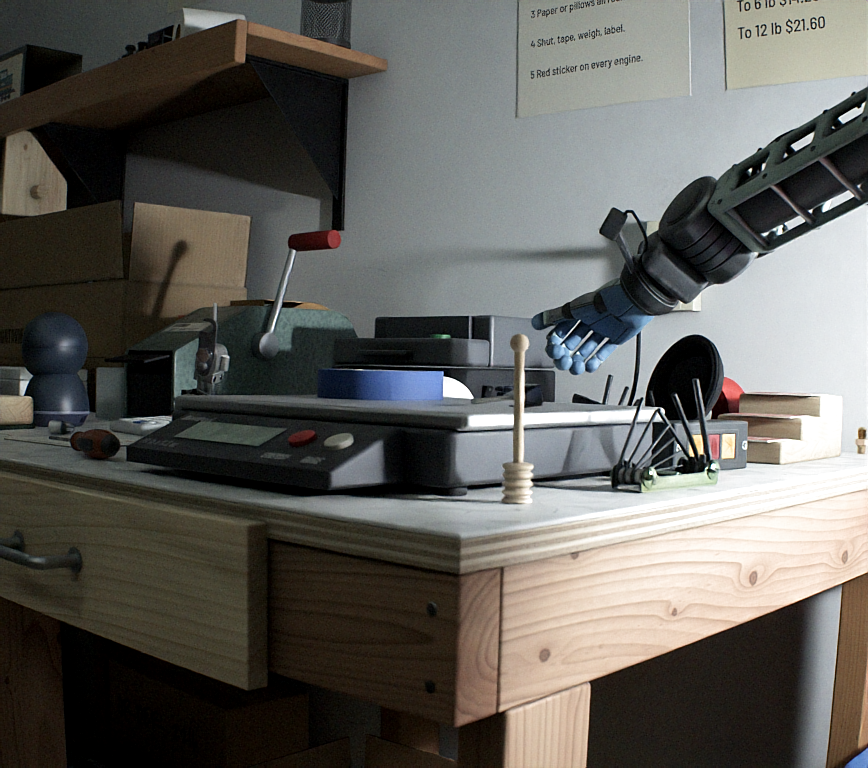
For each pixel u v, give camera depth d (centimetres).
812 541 97.2
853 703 111.8
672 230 104.0
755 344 134.3
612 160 147.9
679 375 124.9
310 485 73.4
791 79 130.2
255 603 70.4
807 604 129.2
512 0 158.9
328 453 75.4
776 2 131.1
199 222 182.6
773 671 132.0
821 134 89.6
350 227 180.9
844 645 112.8
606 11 147.9
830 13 126.3
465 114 164.9
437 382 99.6
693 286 107.6
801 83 129.4
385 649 64.6
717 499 82.0
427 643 62.5
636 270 108.9
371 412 80.7
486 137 162.2
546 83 154.8
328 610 67.8
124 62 172.3
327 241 153.0
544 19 154.9
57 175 222.4
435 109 168.8
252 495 75.1
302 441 78.1
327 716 184.9
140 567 77.9
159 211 176.6
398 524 63.5
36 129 218.7
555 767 68.5
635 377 135.6
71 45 242.8
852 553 105.1
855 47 124.4
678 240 104.2
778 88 131.5
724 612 84.7
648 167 144.2
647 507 74.5
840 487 100.8
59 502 85.6
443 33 167.7
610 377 109.3
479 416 76.2
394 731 156.4
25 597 89.9
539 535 65.6
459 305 165.7
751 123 134.1
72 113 184.8
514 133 158.8
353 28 180.8
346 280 181.5
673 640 78.8
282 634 70.7
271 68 170.5
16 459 94.2
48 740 114.4
